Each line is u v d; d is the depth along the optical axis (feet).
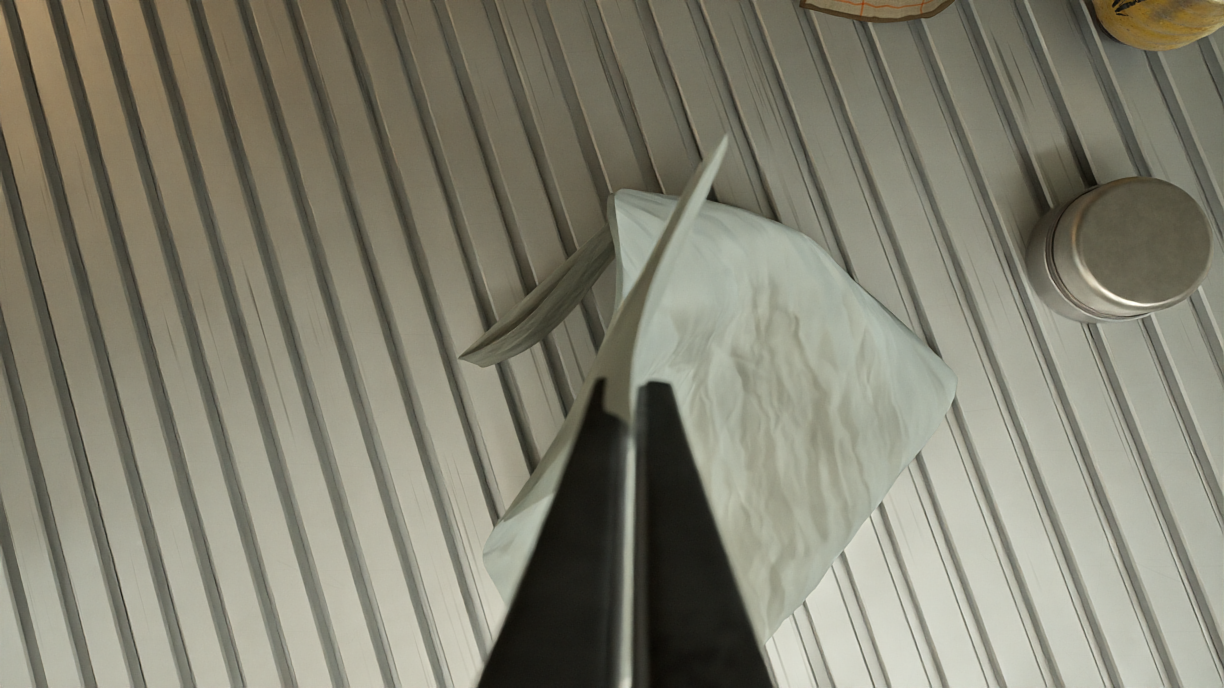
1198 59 1.627
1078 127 1.635
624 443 0.334
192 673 1.717
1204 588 1.547
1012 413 1.622
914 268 1.635
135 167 1.777
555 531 0.291
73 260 1.782
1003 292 1.619
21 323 1.768
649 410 0.351
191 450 1.716
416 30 1.755
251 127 1.765
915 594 1.586
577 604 0.265
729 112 1.730
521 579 0.274
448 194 1.761
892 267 1.678
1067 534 1.573
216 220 1.759
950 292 1.626
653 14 1.723
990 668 1.600
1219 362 1.606
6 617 1.716
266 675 1.666
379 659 1.655
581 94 1.716
